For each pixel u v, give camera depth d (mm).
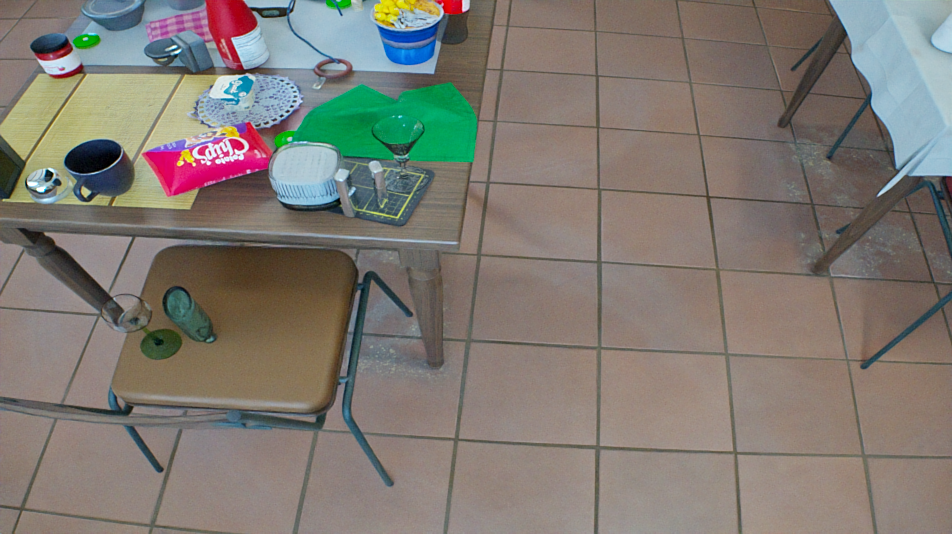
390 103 1154
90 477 1478
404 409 1607
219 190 1037
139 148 1082
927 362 1712
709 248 1901
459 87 1184
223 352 1188
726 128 2181
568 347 1715
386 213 1014
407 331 1726
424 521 1458
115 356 1657
